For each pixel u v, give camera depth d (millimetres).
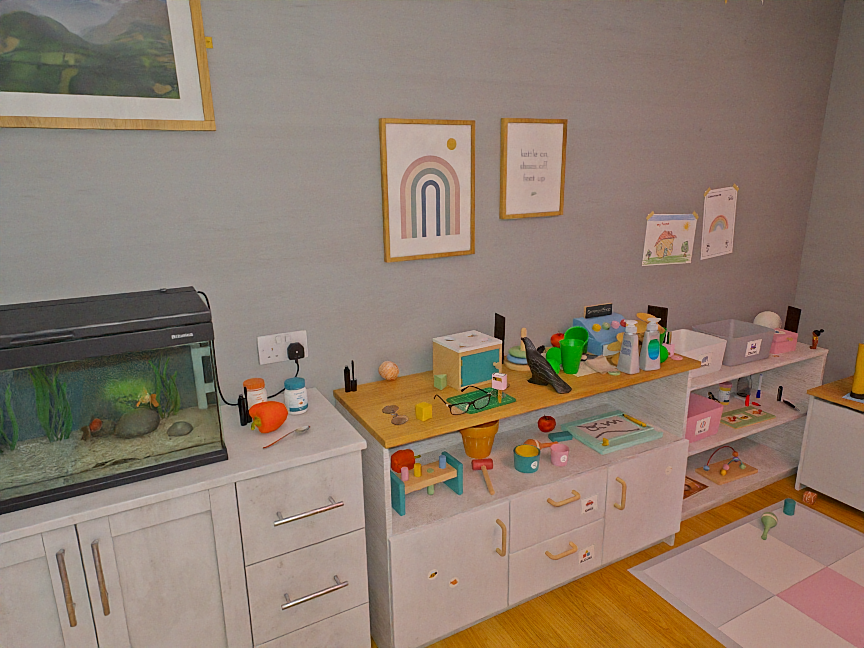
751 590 2013
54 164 1376
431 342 1990
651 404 2233
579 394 1784
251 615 1414
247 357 1697
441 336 2004
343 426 1523
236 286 1636
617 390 2381
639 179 2279
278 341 1714
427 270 1918
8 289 1389
